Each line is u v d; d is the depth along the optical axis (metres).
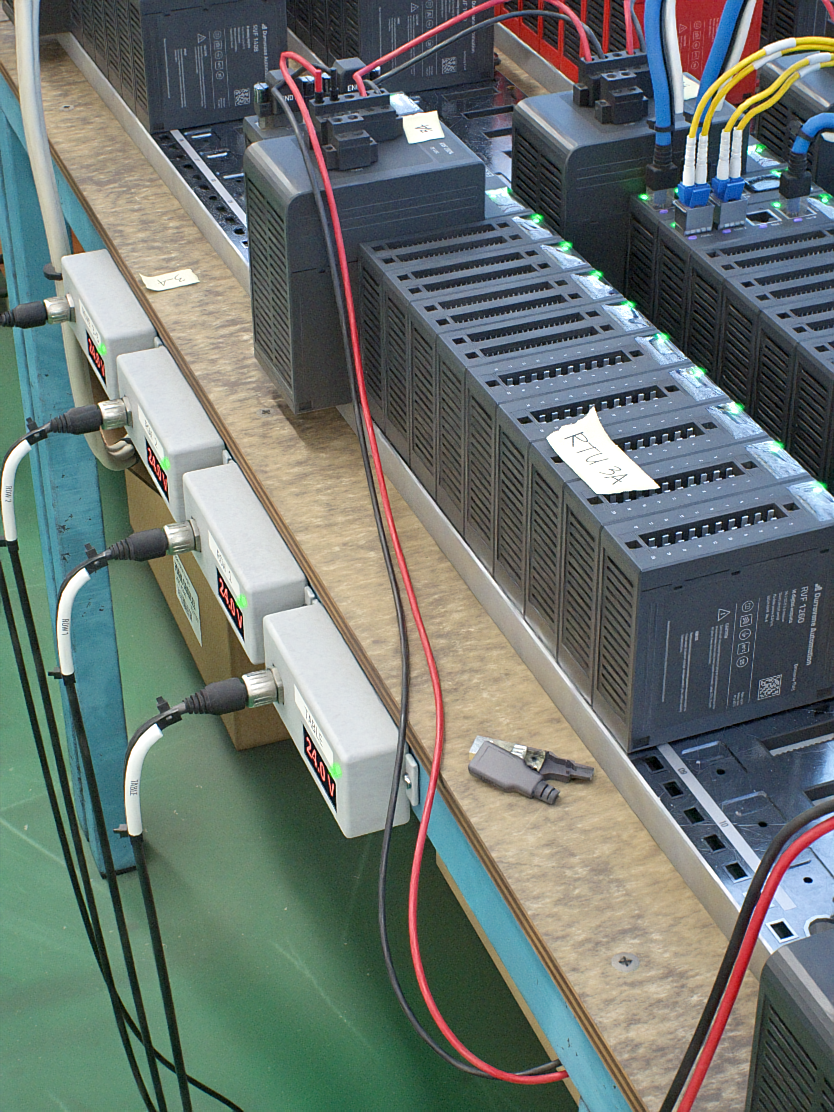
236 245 1.184
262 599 0.971
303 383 1.020
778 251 0.979
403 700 0.869
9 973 1.851
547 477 0.830
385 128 1.009
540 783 0.822
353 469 1.023
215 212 1.220
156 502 2.244
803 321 0.922
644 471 0.822
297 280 0.989
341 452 1.037
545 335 0.914
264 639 0.953
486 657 0.898
